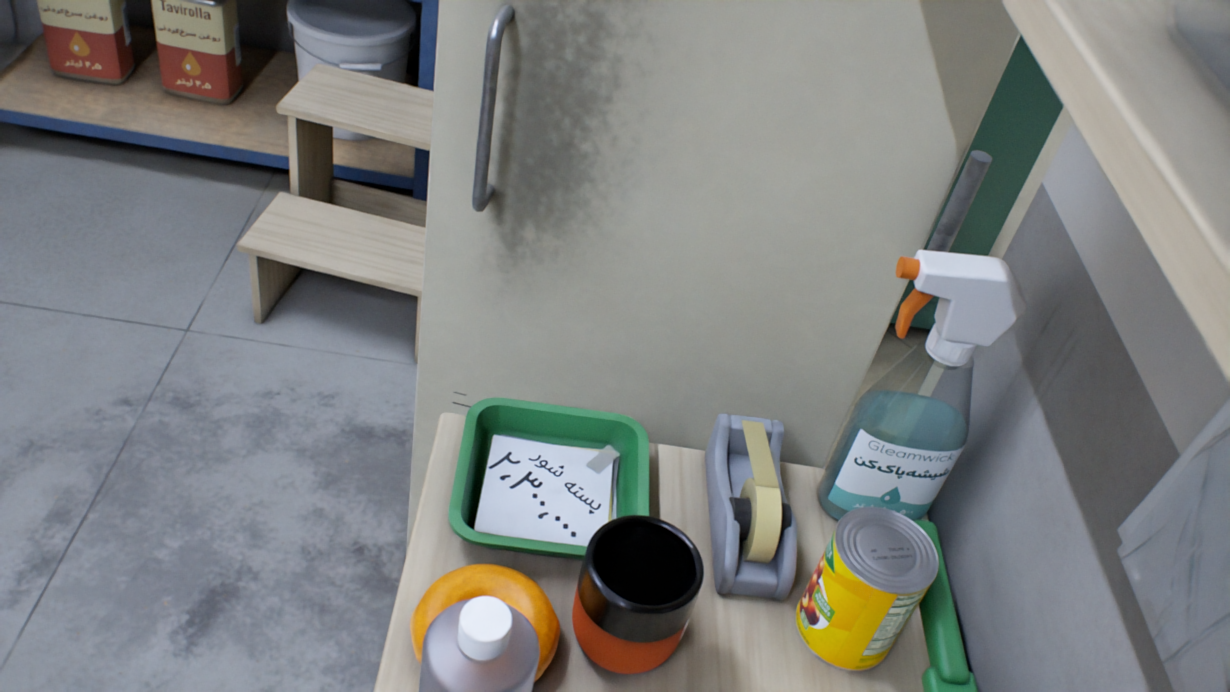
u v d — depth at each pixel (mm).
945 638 724
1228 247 241
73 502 1727
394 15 2396
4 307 2032
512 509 820
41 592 1596
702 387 1043
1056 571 700
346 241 2050
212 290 2171
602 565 746
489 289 1011
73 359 1962
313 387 2015
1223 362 233
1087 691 643
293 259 1986
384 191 2320
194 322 2092
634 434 881
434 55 2192
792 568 794
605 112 867
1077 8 346
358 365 2081
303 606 1656
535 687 720
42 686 1488
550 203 934
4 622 1550
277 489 1818
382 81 2145
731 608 798
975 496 839
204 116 2438
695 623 782
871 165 855
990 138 2114
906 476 832
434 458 859
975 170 823
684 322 994
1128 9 354
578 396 1082
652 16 807
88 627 1567
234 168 2508
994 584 784
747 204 899
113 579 1634
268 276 2091
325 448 1906
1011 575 761
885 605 718
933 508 918
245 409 1943
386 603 1686
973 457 854
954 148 832
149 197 2367
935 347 768
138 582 1637
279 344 2086
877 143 841
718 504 831
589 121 875
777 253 926
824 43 797
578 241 956
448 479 845
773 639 783
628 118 867
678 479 888
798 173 871
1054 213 781
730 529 796
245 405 1950
